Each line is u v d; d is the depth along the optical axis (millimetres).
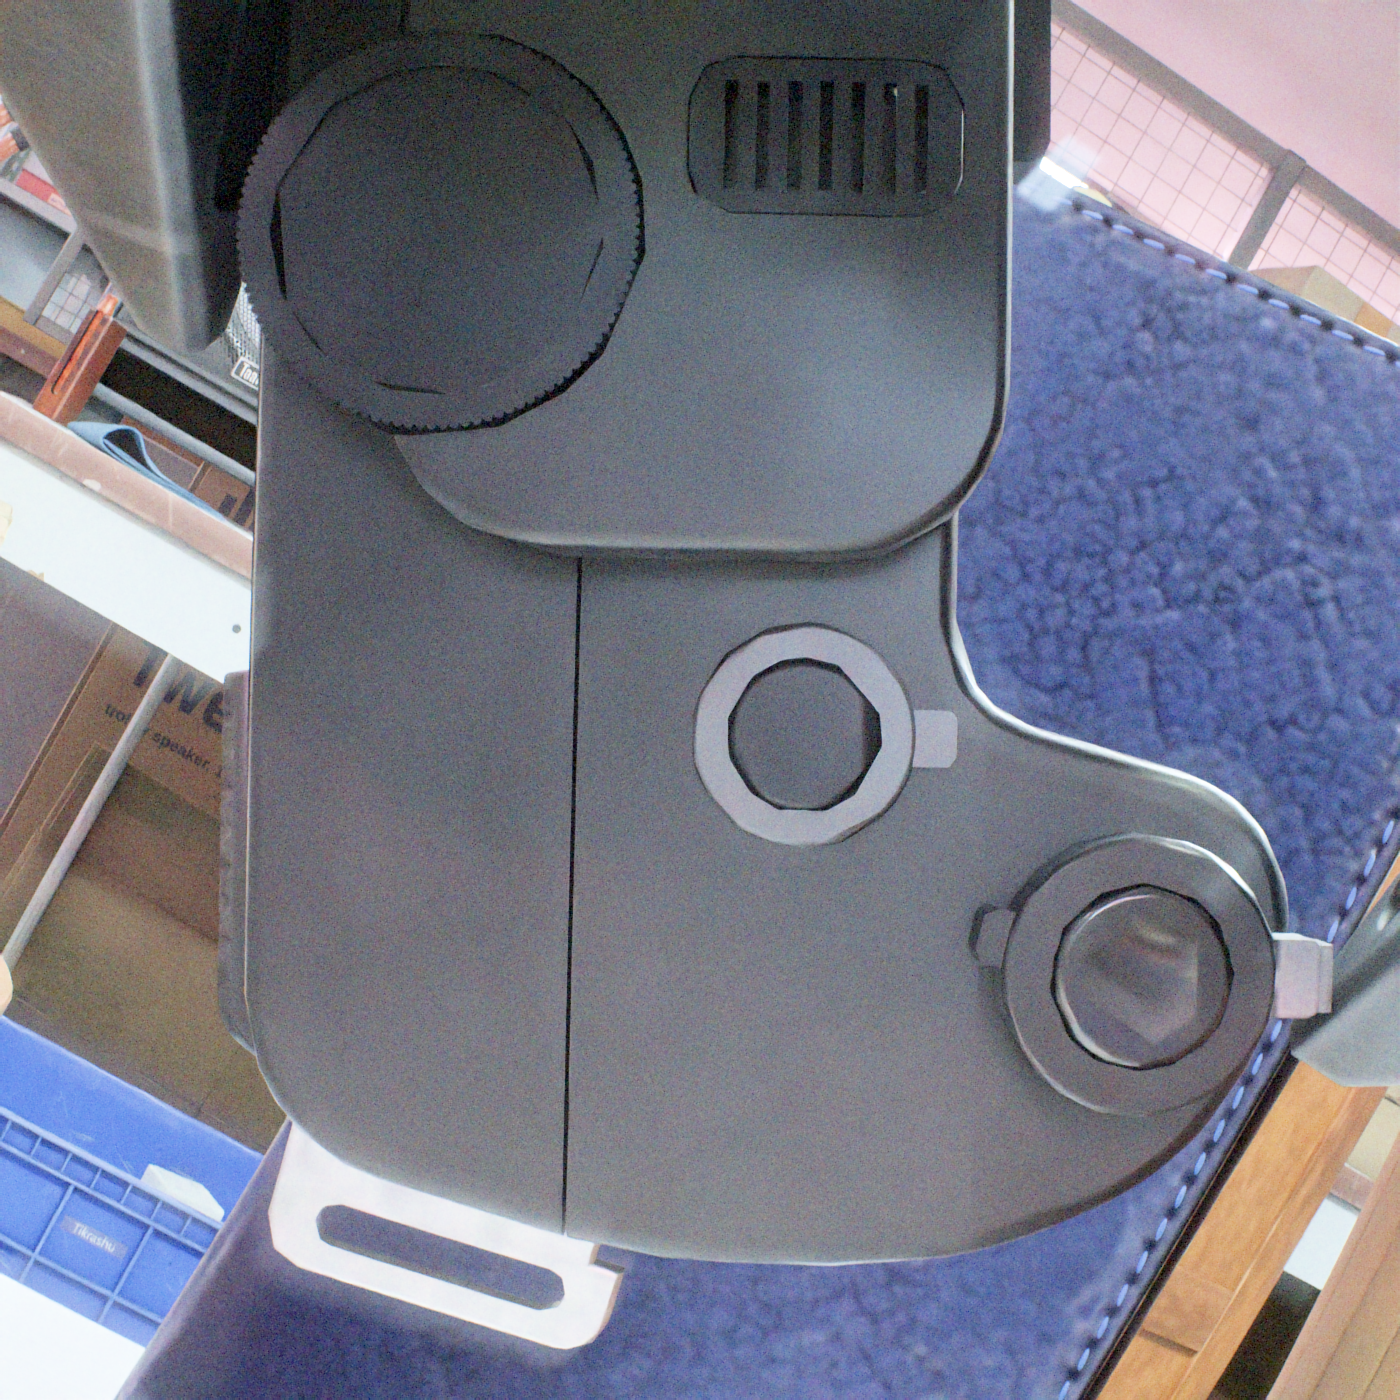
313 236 117
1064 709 252
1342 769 243
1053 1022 120
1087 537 255
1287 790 245
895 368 116
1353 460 248
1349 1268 266
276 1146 270
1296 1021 131
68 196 132
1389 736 243
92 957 3358
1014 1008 120
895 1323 246
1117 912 120
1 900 3327
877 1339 246
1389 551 246
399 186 117
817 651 123
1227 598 250
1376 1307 255
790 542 117
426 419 117
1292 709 246
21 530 2439
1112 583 253
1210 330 255
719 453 117
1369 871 241
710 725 123
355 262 117
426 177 117
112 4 112
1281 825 244
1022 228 262
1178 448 254
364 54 117
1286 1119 2234
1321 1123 2263
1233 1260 2255
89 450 2433
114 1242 2615
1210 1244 2230
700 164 117
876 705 123
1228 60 4317
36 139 128
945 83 116
